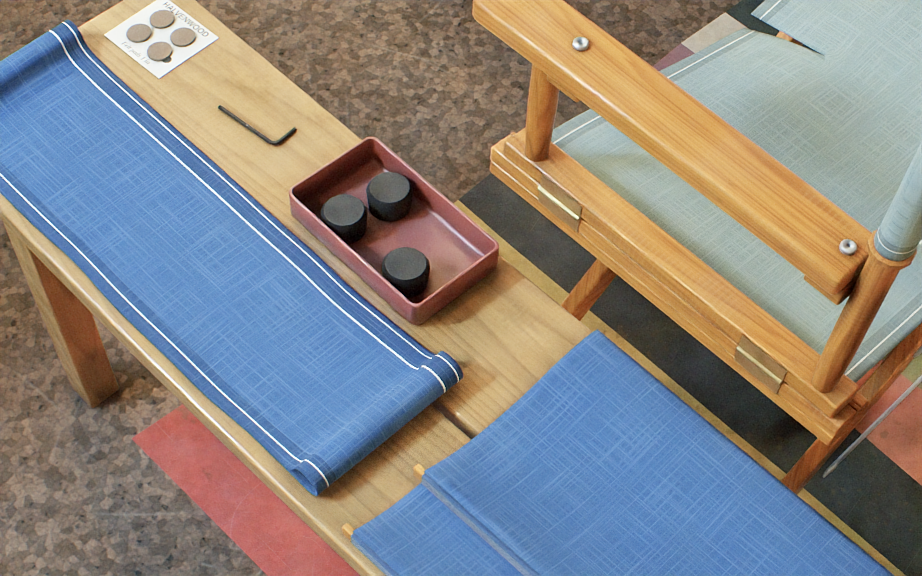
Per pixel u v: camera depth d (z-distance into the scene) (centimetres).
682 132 114.1
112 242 123.3
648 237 130.1
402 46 197.7
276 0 198.5
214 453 163.1
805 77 149.2
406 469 117.5
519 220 186.0
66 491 157.6
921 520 173.8
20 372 163.8
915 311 136.1
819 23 153.8
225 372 118.9
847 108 148.2
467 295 126.7
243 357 119.9
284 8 197.9
